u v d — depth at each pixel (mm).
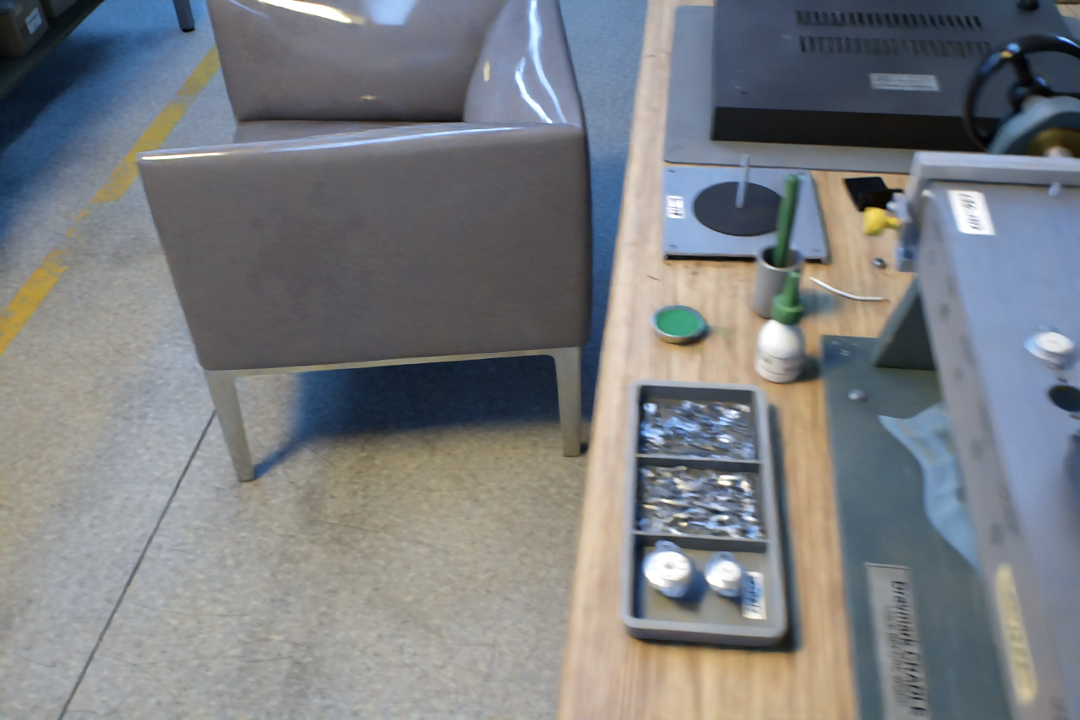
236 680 1744
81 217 2776
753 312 991
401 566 1906
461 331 1831
